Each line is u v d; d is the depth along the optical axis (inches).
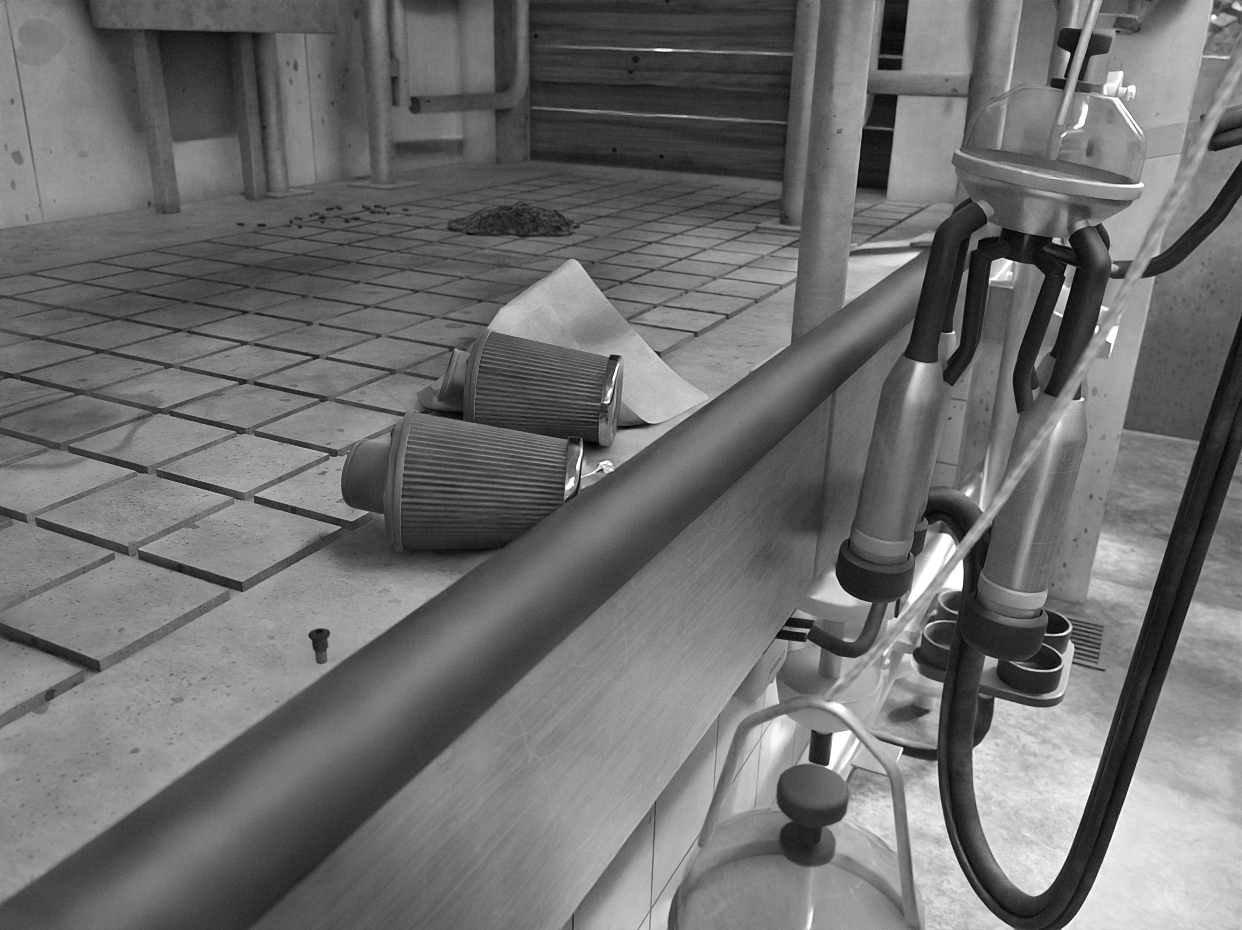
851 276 59.43
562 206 81.39
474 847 16.56
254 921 11.74
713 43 99.43
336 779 12.64
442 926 16.12
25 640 22.61
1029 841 65.76
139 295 50.95
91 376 39.01
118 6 66.70
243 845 11.49
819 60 37.55
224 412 35.72
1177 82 78.40
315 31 73.37
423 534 25.10
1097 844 34.62
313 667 21.53
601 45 104.50
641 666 21.54
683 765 39.35
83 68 69.51
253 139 78.67
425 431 25.16
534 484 24.99
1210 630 90.46
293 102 86.32
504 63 104.78
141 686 20.76
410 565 25.77
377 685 13.84
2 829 16.99
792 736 54.73
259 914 11.77
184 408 35.99
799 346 29.63
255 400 36.95
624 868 35.71
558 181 95.72
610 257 63.34
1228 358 28.22
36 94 67.01
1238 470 125.55
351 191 86.11
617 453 33.10
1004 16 63.78
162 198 72.88
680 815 40.17
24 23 65.49
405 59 88.09
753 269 60.57
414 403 37.09
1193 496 29.23
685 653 23.83
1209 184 125.11
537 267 59.56
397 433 25.06
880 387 37.13
